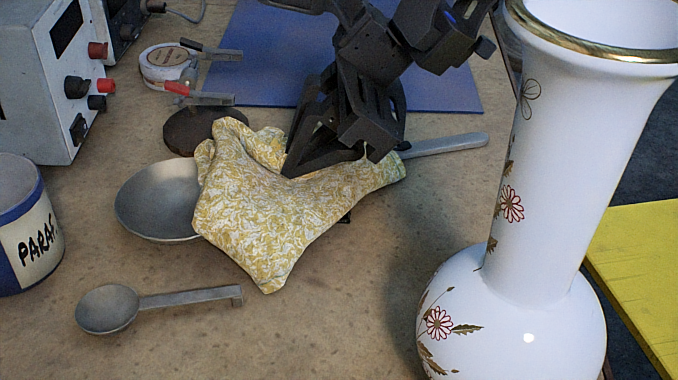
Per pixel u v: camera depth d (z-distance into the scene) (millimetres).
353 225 504
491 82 681
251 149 515
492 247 309
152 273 459
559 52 214
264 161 510
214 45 726
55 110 506
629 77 211
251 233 438
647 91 224
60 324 422
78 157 560
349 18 432
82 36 557
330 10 416
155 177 519
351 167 521
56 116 508
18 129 513
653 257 512
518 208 279
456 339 321
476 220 512
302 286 454
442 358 329
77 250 474
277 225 448
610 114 233
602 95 226
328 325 428
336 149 473
